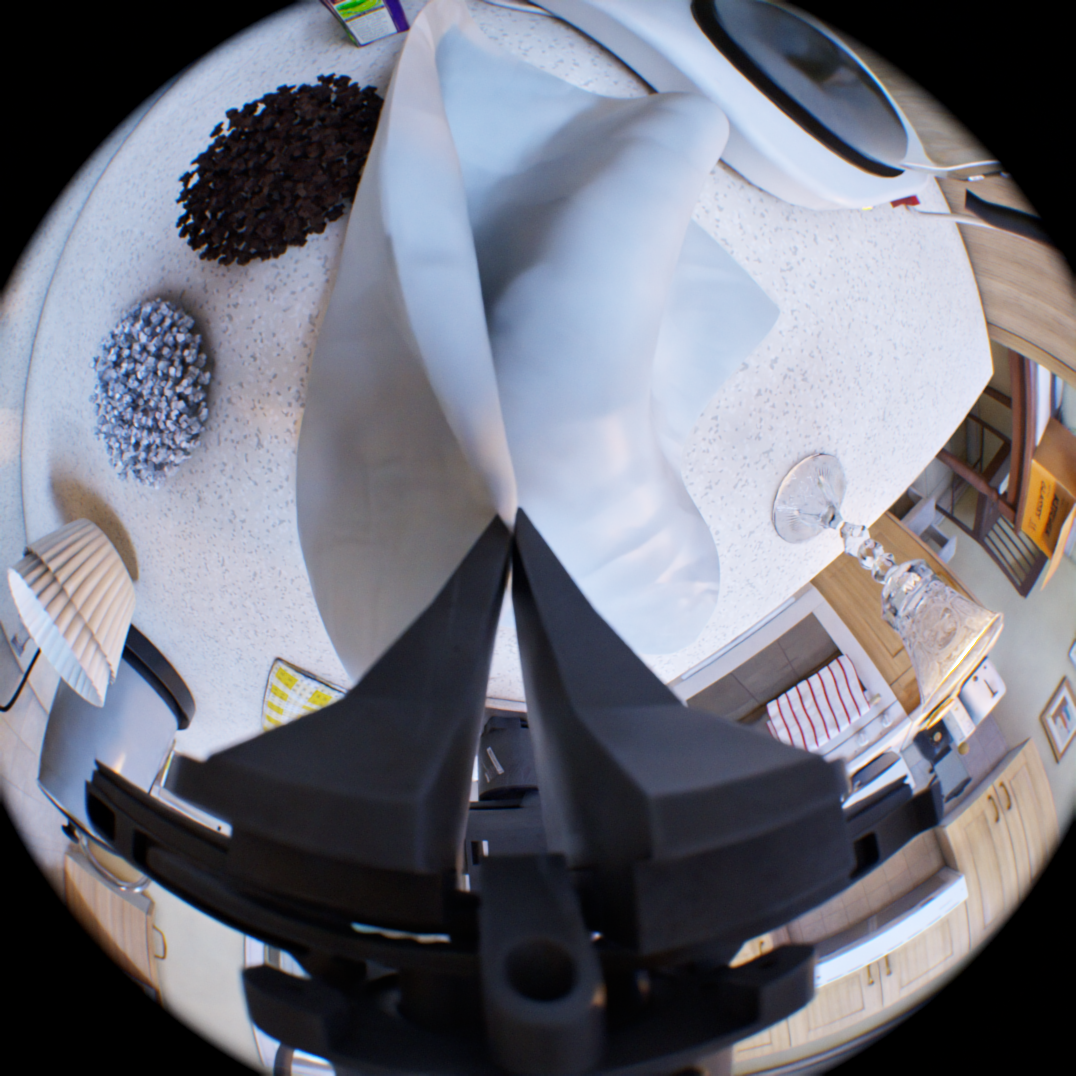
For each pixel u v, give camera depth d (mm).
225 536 182
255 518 179
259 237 84
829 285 134
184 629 218
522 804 230
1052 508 359
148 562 181
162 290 95
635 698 51
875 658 993
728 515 210
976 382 158
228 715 286
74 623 94
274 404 148
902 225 99
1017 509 561
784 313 146
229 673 249
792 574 245
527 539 83
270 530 184
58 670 100
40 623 90
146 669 213
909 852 670
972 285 106
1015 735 508
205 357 118
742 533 219
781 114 55
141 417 109
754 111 58
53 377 79
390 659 52
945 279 113
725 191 110
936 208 76
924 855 592
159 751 202
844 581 1254
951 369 155
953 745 807
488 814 208
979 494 932
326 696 252
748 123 63
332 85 55
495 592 68
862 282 130
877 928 420
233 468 161
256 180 65
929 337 143
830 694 965
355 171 82
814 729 941
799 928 791
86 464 128
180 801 568
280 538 188
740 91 52
